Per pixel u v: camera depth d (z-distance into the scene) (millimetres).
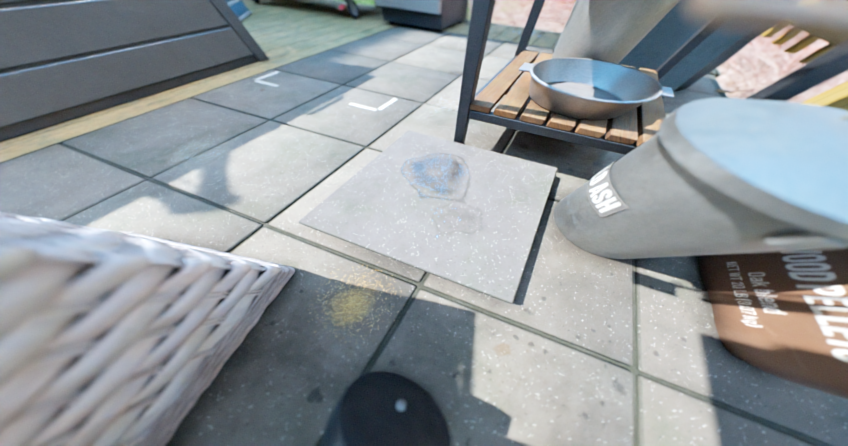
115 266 151
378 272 356
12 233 159
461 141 529
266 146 540
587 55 462
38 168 464
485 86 503
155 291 181
